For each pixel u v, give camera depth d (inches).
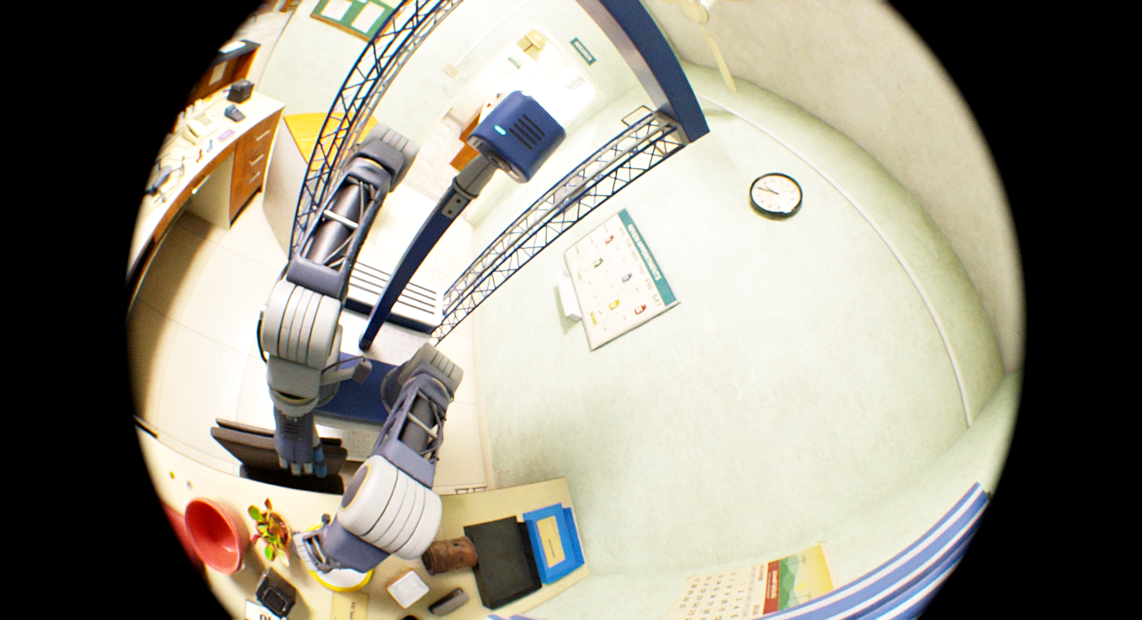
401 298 27.32
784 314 34.23
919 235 17.69
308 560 6.70
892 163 19.22
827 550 15.36
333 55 31.73
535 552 33.24
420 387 15.33
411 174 96.18
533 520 35.66
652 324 48.92
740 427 34.14
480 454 67.65
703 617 15.94
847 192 28.25
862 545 11.08
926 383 15.02
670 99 14.56
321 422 16.06
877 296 23.87
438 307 31.46
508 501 36.82
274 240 38.74
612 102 81.93
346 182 8.54
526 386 65.03
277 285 5.30
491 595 24.21
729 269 42.03
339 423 17.52
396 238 77.33
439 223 14.49
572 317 58.40
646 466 41.35
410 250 15.45
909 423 15.90
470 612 20.44
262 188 34.21
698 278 45.45
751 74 41.94
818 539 19.01
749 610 13.52
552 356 62.43
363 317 24.30
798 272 33.87
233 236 26.68
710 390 38.90
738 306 39.55
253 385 26.88
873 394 21.77
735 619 13.13
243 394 24.03
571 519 42.04
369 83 49.03
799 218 34.93
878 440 19.16
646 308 50.03
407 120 67.91
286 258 41.55
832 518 19.76
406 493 8.12
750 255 40.02
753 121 43.34
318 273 6.76
